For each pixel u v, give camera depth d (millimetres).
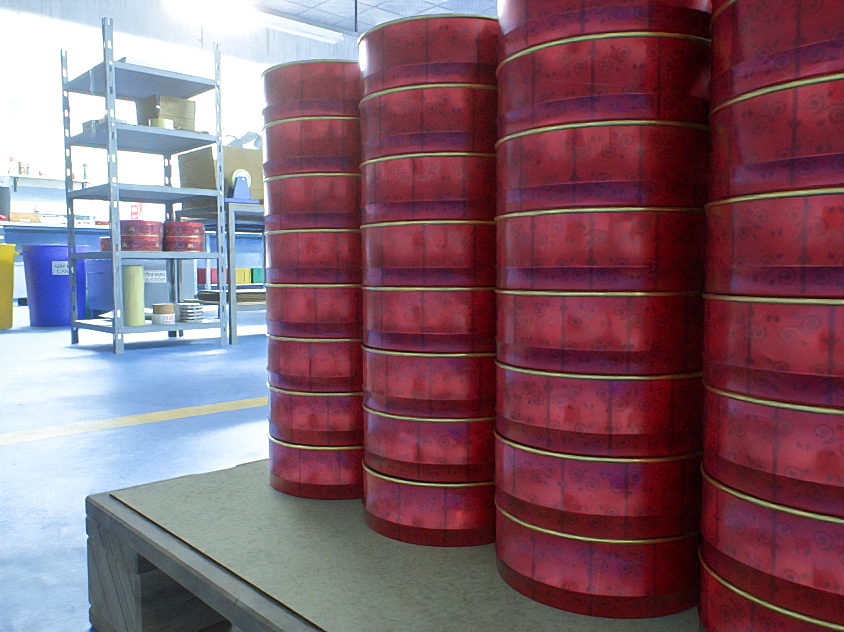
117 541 721
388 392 643
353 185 743
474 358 622
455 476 628
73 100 8303
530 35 508
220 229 3616
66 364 2954
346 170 741
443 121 607
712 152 447
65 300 4908
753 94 400
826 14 369
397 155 621
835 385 374
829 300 373
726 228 426
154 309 3497
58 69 8184
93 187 3418
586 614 507
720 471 437
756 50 399
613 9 476
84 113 8381
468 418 625
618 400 492
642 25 475
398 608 519
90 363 2982
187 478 842
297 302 755
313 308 749
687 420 504
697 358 507
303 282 752
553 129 495
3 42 7811
